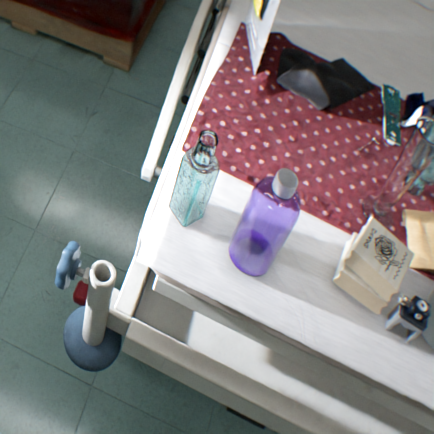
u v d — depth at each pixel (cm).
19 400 112.8
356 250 56.8
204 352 71.3
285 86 79.8
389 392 57.8
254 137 74.0
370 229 58.6
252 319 61.6
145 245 63.5
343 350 57.0
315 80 78.0
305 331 58.2
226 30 88.9
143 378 116.6
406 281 62.1
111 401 113.5
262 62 82.8
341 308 59.7
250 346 72.0
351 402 67.7
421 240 63.3
